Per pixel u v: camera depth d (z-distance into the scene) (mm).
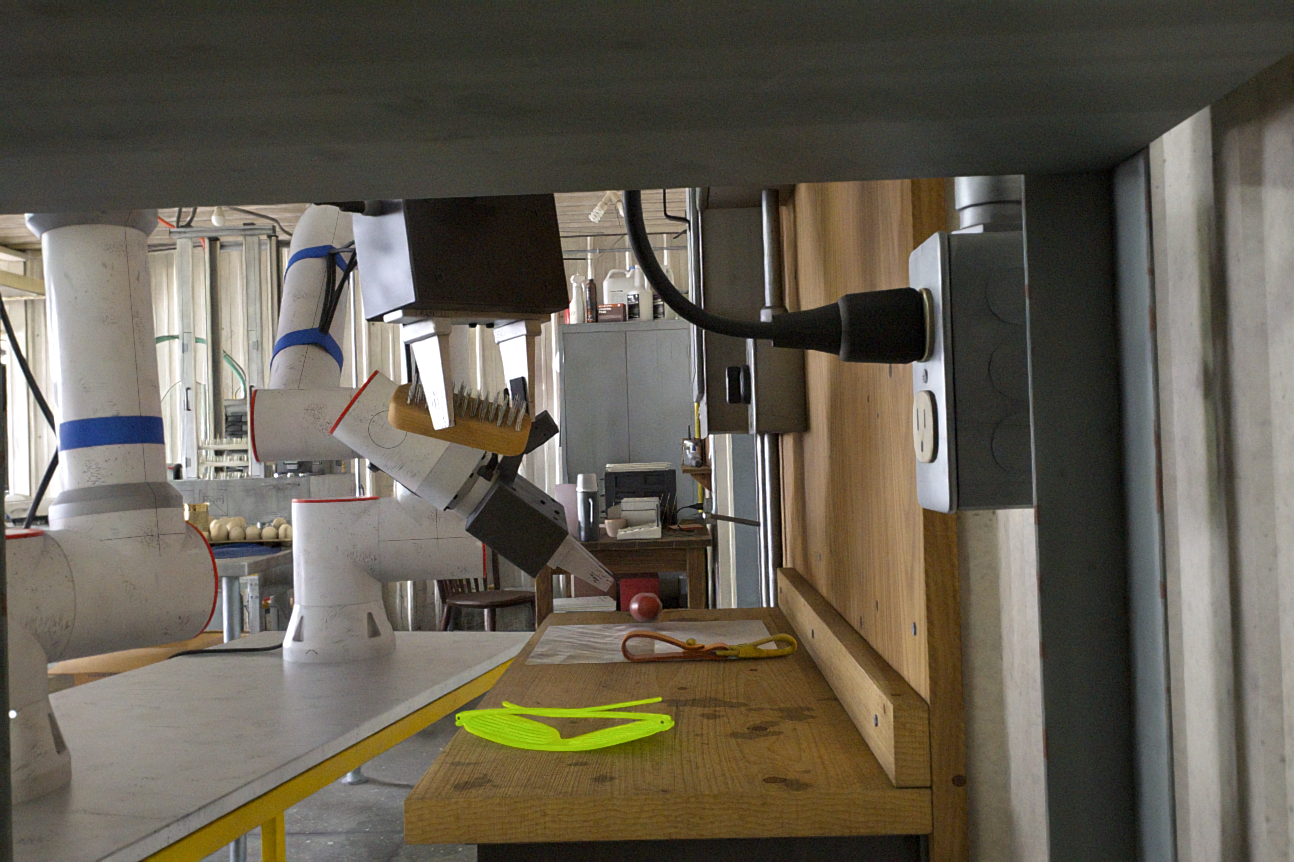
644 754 718
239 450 6194
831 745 725
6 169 333
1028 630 565
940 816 630
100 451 1062
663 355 6609
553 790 648
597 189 383
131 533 1053
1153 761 362
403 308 746
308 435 1244
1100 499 381
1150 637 362
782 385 1185
